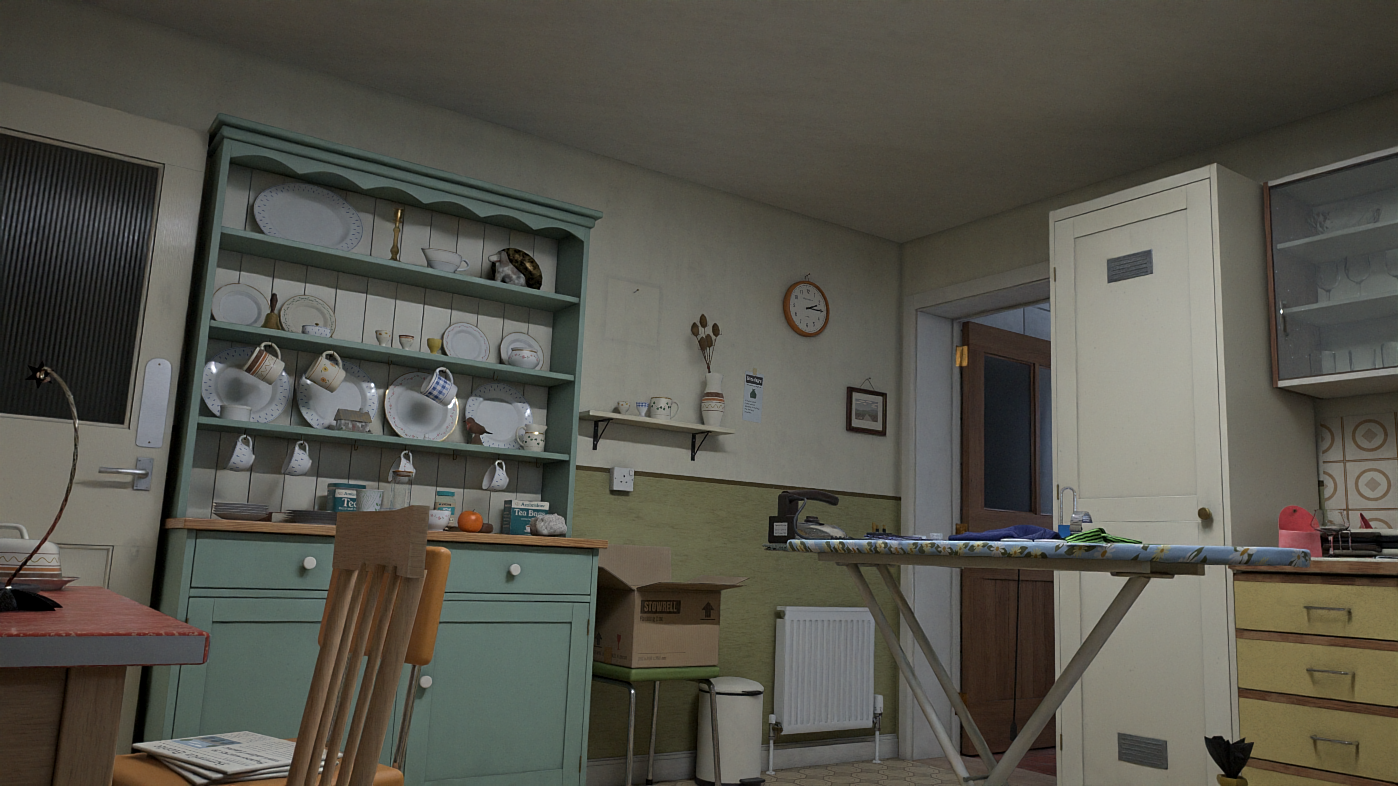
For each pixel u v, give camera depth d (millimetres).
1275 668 2774
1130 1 2823
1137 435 3226
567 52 3239
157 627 844
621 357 4001
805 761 4287
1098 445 3335
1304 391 3192
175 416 3075
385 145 3544
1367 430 3189
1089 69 3209
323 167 3173
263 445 3179
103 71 3065
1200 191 3149
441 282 3450
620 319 4017
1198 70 3187
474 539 3081
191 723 2624
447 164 3669
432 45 3231
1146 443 3198
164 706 2609
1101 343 3374
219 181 2993
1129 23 2935
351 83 3498
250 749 1672
